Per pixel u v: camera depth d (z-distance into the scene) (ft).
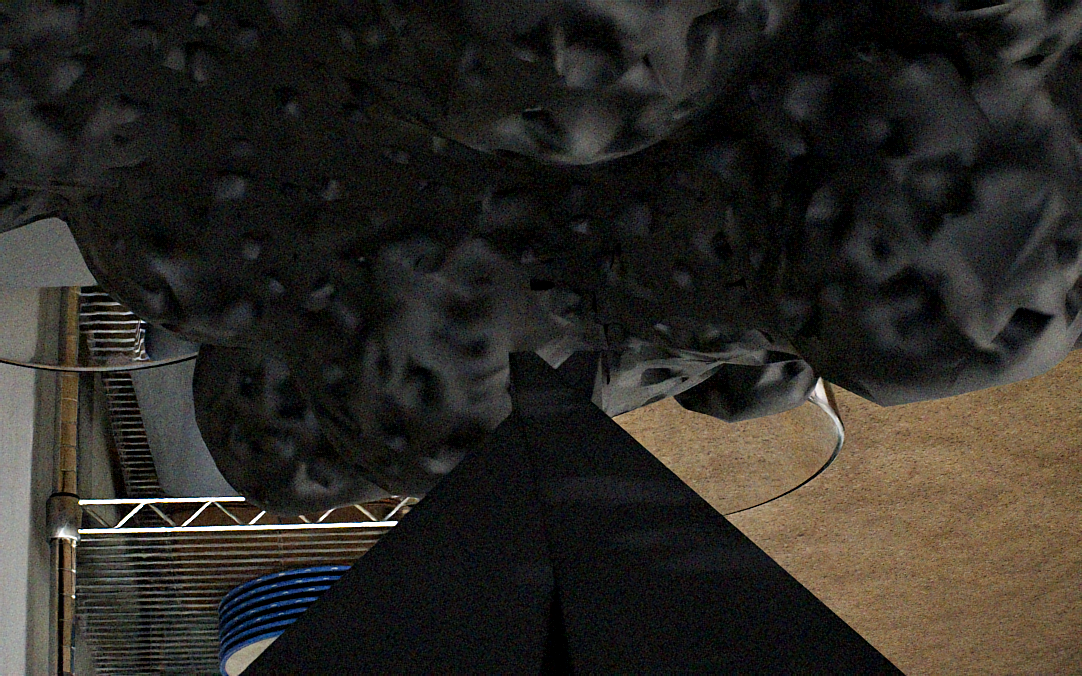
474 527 0.276
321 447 0.654
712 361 0.539
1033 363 0.437
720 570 0.259
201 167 0.504
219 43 0.456
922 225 0.418
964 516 10.884
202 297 0.542
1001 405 9.396
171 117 0.485
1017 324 0.430
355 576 0.263
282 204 0.516
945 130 0.422
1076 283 0.432
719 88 0.415
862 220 0.424
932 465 10.066
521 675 0.237
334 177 0.497
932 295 0.424
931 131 0.423
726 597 0.252
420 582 0.261
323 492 0.666
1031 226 0.418
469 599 0.256
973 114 0.422
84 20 0.440
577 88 0.385
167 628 9.241
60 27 0.438
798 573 11.524
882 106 0.431
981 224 0.417
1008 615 12.919
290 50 0.451
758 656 0.237
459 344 0.524
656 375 0.565
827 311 0.435
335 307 0.533
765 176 0.456
